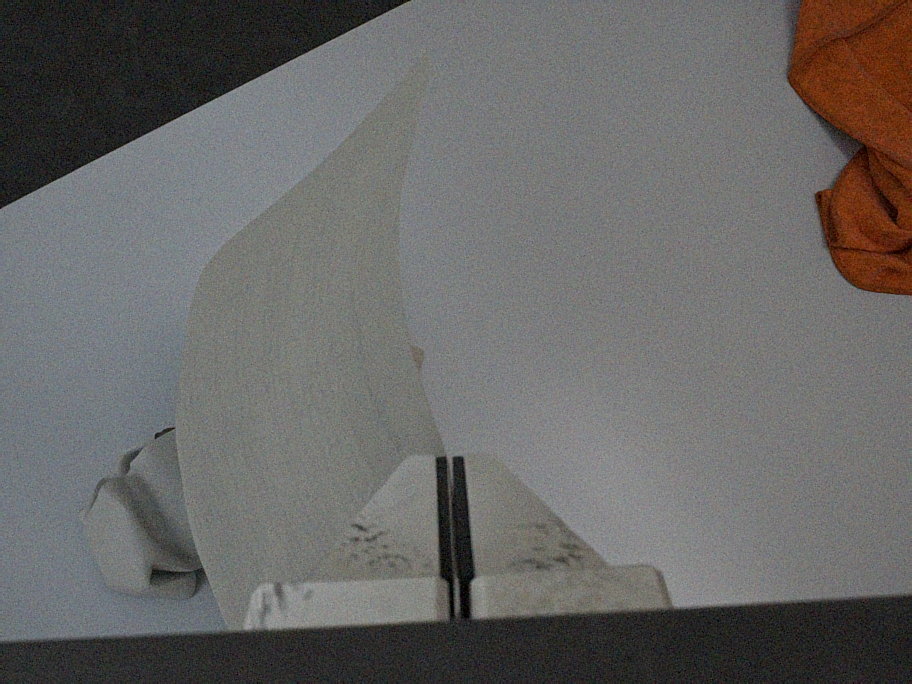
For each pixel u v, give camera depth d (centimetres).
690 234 44.7
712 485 41.1
